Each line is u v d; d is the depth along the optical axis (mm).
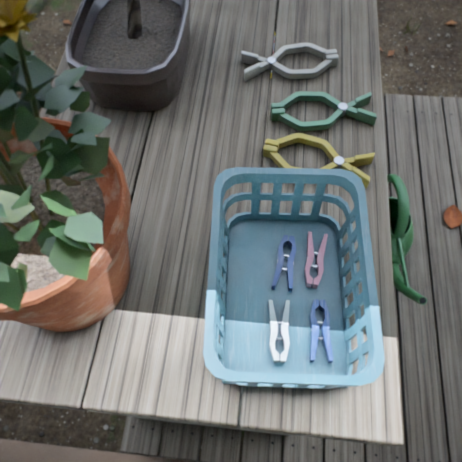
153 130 587
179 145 575
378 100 602
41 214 386
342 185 455
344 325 459
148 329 467
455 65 2193
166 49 583
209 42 660
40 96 309
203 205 534
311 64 635
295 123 570
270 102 605
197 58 645
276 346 452
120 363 452
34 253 369
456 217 1408
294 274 487
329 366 442
